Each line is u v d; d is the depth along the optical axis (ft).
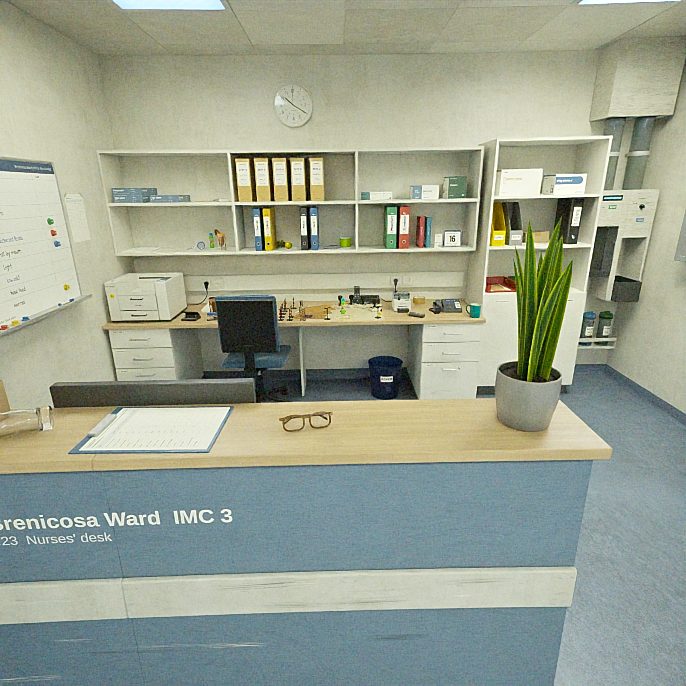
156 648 4.067
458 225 12.421
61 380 9.224
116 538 3.677
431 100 11.425
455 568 3.827
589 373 13.888
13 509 3.566
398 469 3.520
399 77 11.249
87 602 3.805
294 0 7.917
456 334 10.927
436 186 11.329
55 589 3.753
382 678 4.243
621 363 13.084
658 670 5.477
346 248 11.875
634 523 7.787
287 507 3.615
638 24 9.531
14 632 3.967
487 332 11.848
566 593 3.873
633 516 7.950
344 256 12.634
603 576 6.747
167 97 11.301
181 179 11.913
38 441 3.588
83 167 10.207
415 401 4.153
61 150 9.419
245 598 3.830
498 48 10.833
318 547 3.748
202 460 3.347
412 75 11.241
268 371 13.701
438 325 10.978
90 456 3.370
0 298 7.570
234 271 12.713
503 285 12.479
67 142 9.636
